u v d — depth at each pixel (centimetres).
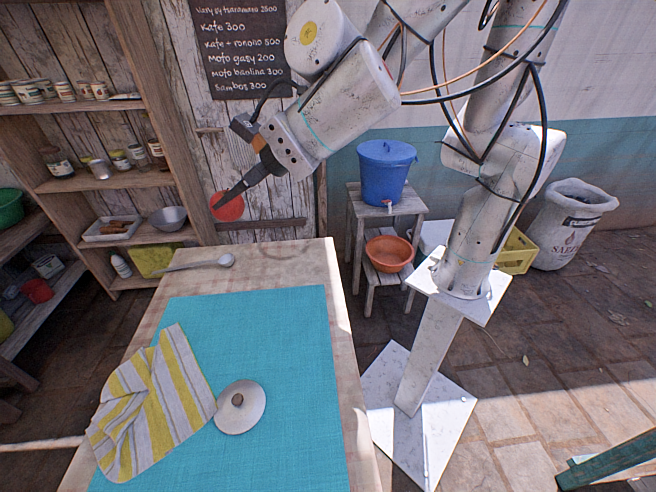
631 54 156.2
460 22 138.8
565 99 168.1
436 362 97.2
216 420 51.3
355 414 52.7
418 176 190.4
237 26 126.4
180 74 137.0
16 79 126.1
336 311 71.4
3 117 124.7
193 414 52.9
